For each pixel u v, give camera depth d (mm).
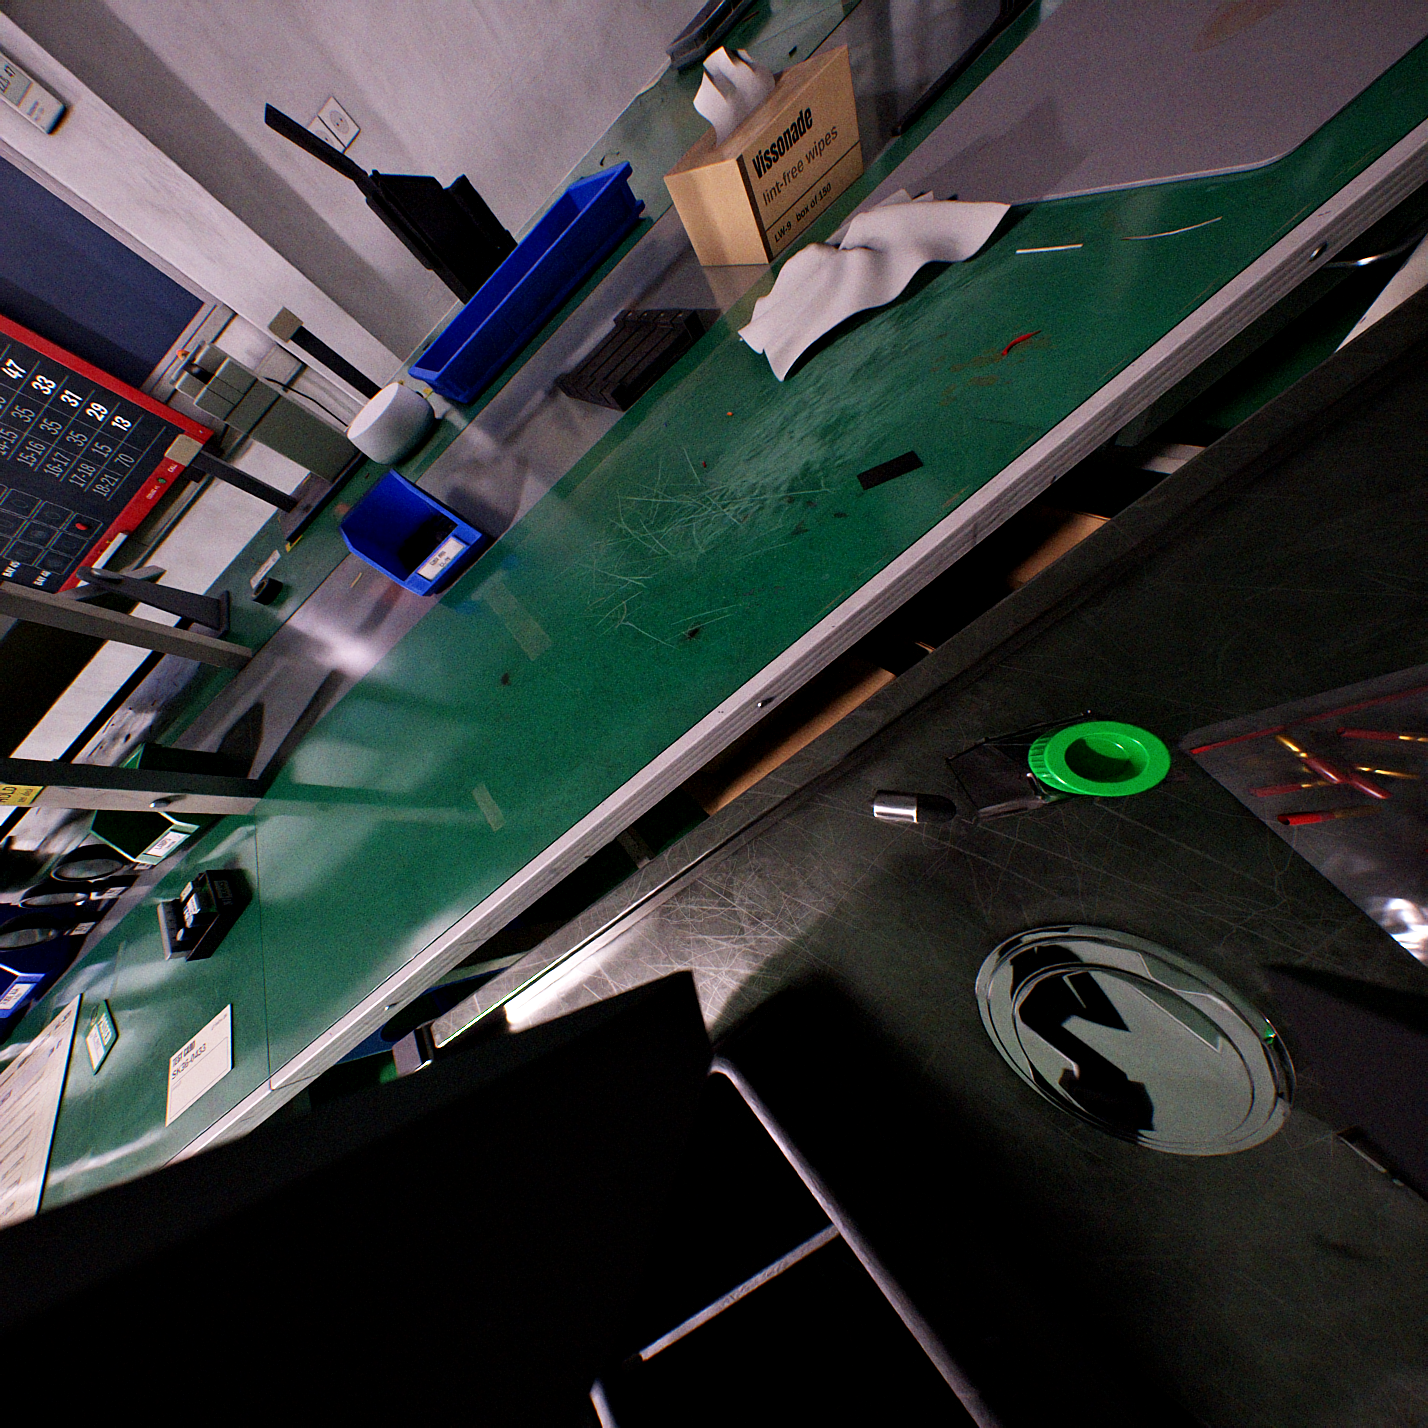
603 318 541
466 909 290
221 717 673
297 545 828
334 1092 1364
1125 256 237
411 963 295
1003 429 234
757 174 356
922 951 170
